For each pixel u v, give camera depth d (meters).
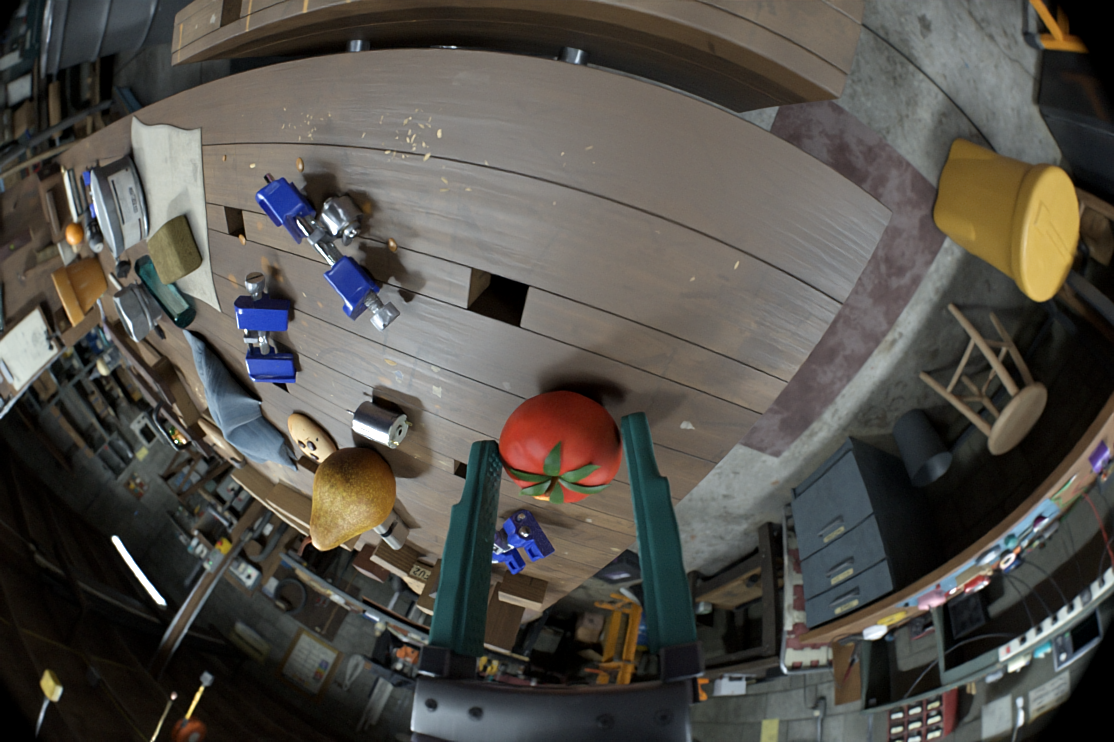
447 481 0.265
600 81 0.091
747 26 0.064
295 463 0.382
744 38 0.068
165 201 0.175
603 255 0.128
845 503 0.953
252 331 0.202
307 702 2.104
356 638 2.944
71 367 1.298
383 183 0.132
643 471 0.125
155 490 2.688
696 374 0.147
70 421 1.379
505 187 0.122
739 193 0.100
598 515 0.236
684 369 0.148
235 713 1.214
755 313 0.123
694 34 0.077
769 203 0.098
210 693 1.216
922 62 0.317
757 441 1.245
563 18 0.099
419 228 0.142
